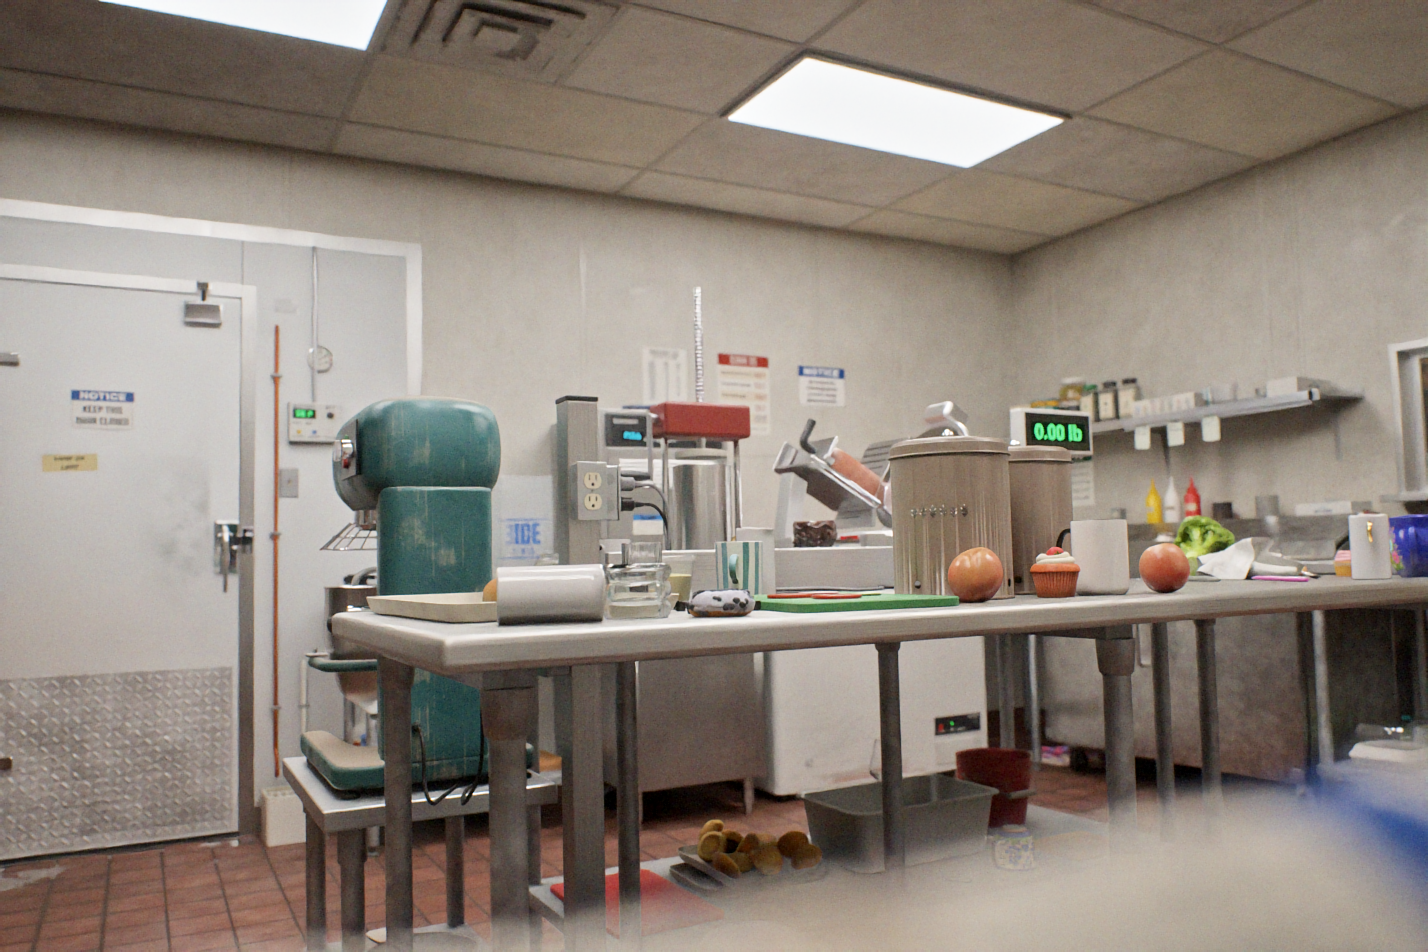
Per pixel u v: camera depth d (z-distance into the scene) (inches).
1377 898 3.59
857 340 214.12
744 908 91.37
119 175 153.51
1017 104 154.20
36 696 144.19
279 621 159.68
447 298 175.29
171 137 157.15
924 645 183.00
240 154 161.59
